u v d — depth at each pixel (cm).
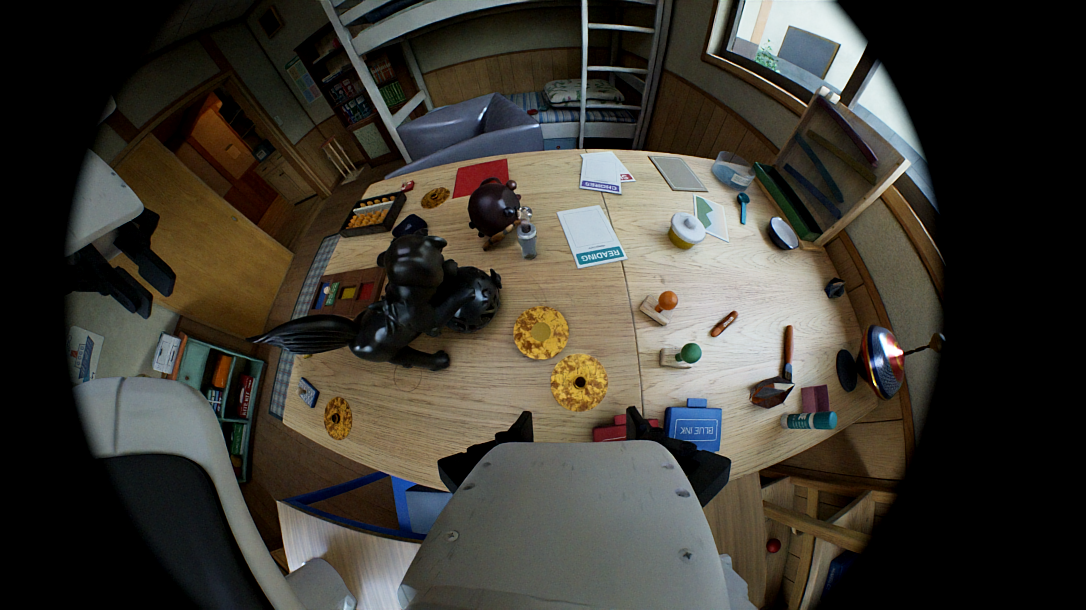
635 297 35.0
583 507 5.1
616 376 30.2
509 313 37.9
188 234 77.8
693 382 26.9
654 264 36.9
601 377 30.5
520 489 6.6
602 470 7.0
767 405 20.2
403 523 65.7
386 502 82.0
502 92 182.7
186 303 79.3
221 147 188.3
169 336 56.5
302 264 182.7
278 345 20.1
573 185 49.5
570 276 38.9
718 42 40.0
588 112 134.8
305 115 171.6
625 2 75.5
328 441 32.1
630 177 47.7
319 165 213.2
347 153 239.6
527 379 32.6
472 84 174.6
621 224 42.1
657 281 35.3
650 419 25.3
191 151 133.8
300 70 122.8
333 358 40.3
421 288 23.4
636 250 38.8
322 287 49.9
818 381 18.2
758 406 21.7
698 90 63.8
